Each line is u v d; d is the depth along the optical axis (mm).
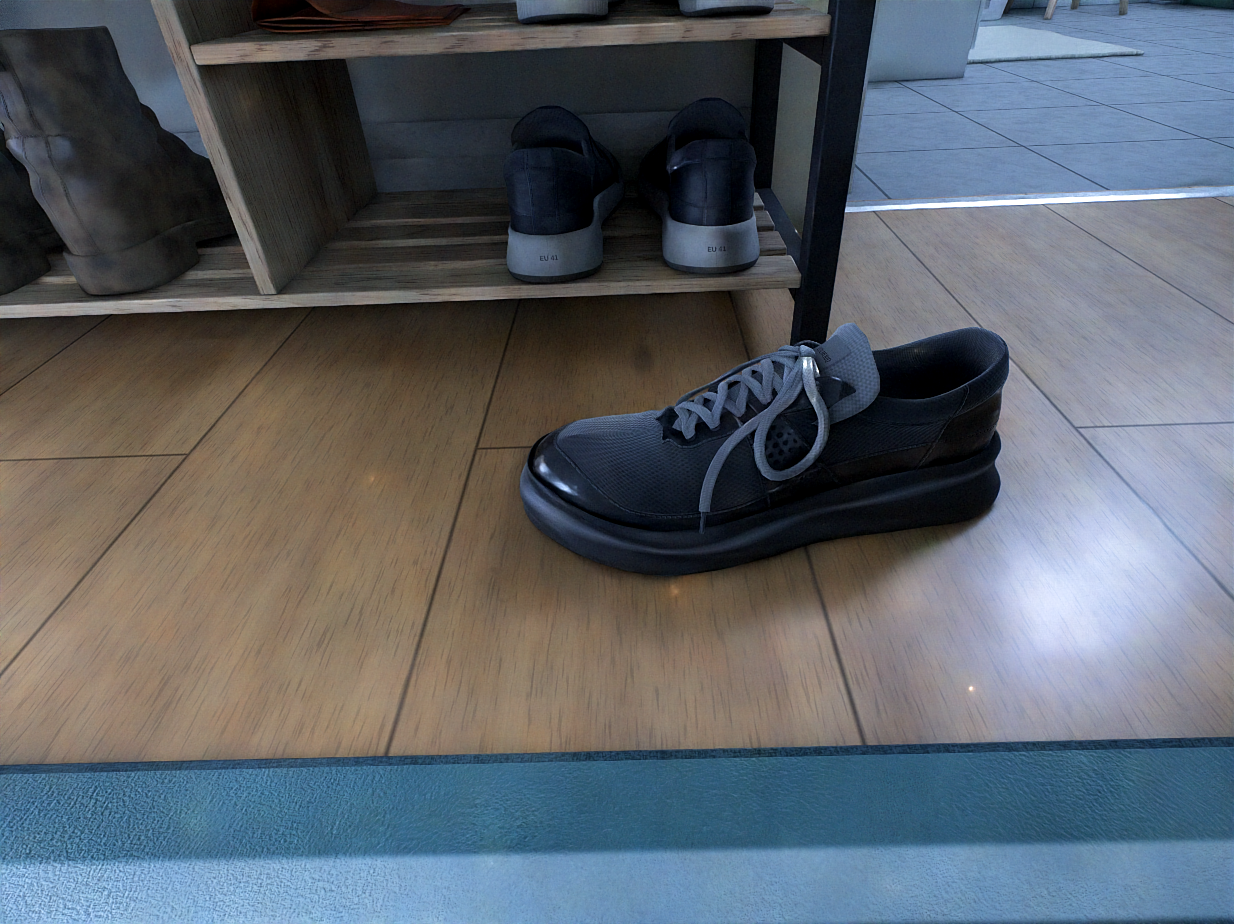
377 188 825
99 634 391
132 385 623
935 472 414
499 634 380
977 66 1848
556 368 617
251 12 496
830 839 281
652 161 695
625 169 813
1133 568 400
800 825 286
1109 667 348
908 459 408
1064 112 1361
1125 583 391
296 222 600
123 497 492
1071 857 272
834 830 284
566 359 630
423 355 647
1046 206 915
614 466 401
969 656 356
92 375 642
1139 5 2959
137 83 774
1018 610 379
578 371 611
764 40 706
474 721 338
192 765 319
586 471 401
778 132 805
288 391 603
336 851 285
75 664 375
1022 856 273
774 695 342
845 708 335
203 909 270
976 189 986
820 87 485
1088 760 303
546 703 344
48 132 506
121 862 285
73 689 362
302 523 461
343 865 281
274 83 571
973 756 307
